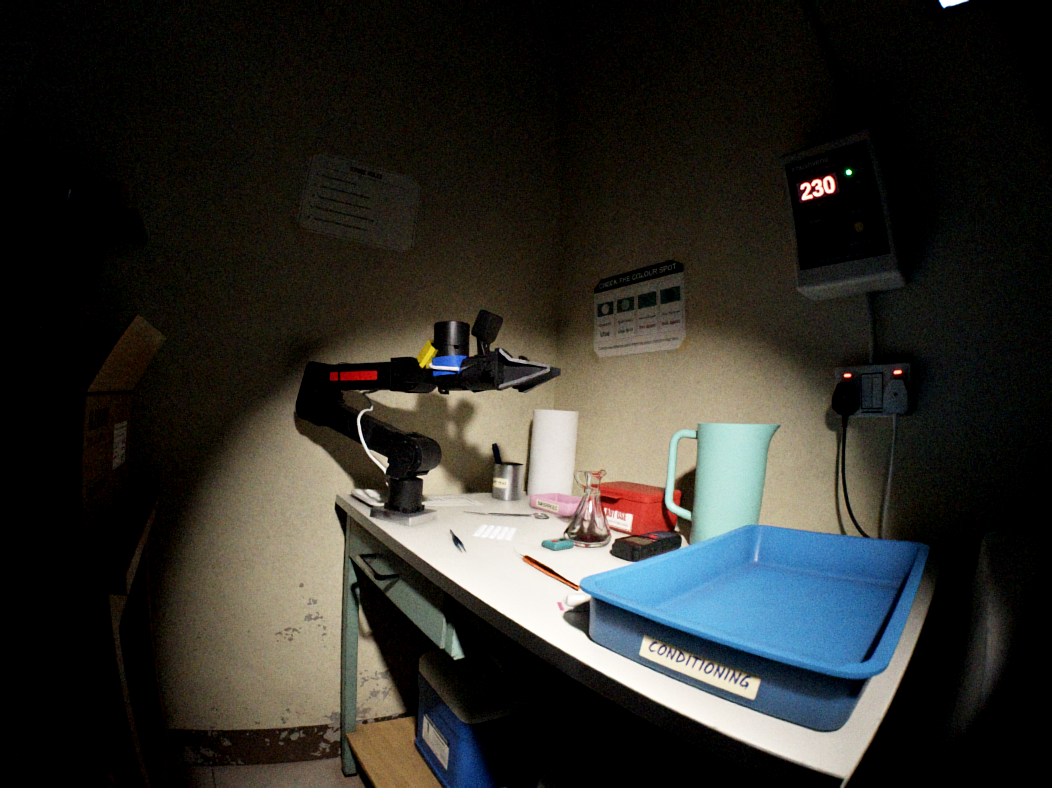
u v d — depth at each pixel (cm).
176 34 91.0
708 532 62.5
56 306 45.0
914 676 36.2
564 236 139.6
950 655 32.0
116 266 84.3
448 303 121.2
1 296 41.3
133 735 38.8
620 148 120.8
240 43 99.2
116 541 49.3
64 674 65.6
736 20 84.2
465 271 124.4
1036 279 30.8
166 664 78.7
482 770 68.0
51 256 76.8
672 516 76.9
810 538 47.6
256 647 89.6
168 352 88.8
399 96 119.7
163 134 90.0
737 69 85.6
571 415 113.6
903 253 51.6
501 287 129.4
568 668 33.8
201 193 94.1
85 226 74.4
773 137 78.4
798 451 69.4
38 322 44.1
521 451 128.0
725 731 20.2
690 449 91.7
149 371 86.5
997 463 35.0
